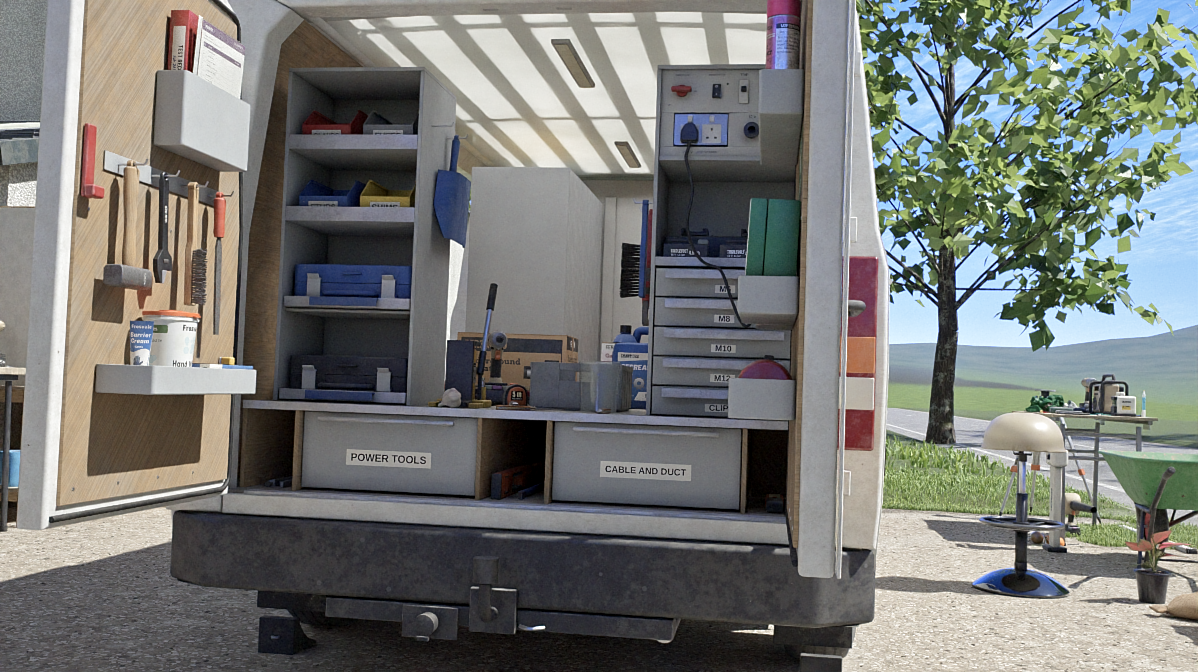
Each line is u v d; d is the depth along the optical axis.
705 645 3.874
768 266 2.115
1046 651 3.969
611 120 4.618
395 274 3.272
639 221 5.816
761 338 3.024
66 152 2.249
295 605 3.590
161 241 2.513
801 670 3.300
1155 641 4.203
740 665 3.610
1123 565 6.149
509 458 3.352
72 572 4.820
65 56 2.254
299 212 3.277
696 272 3.059
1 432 6.817
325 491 3.098
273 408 3.101
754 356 3.058
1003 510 8.168
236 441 3.113
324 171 3.557
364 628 3.948
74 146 2.272
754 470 3.378
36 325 2.234
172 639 3.686
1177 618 4.666
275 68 3.154
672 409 3.085
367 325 3.568
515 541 2.843
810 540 1.987
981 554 6.383
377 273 3.281
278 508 3.000
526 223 4.836
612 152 5.249
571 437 3.006
